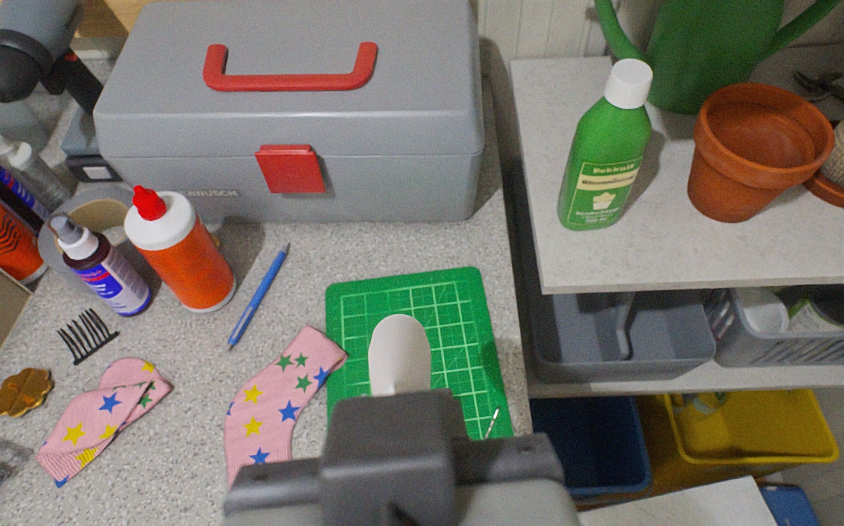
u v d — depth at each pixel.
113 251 0.568
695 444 1.407
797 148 0.600
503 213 0.697
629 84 0.480
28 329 0.627
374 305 0.628
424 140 0.573
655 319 0.938
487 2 0.753
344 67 0.593
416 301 0.630
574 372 0.826
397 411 0.155
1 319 0.612
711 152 0.569
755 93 0.610
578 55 0.826
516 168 1.021
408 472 0.133
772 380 0.881
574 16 0.774
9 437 0.563
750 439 1.324
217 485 0.532
